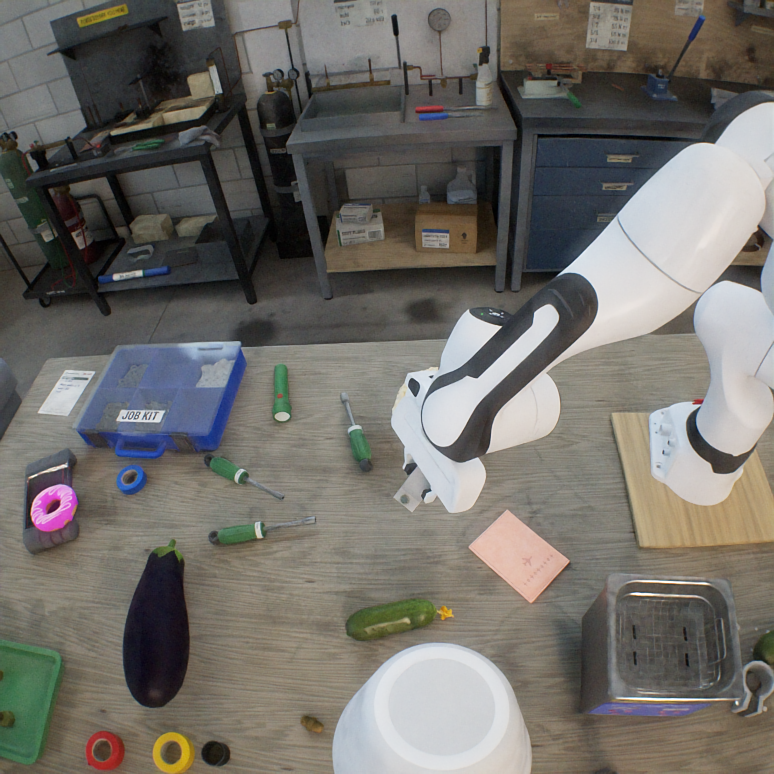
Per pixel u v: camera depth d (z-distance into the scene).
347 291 2.666
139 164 2.054
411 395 0.812
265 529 0.901
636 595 0.630
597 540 0.840
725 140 0.403
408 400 0.802
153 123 2.142
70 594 0.854
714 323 0.659
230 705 0.715
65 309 2.882
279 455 1.028
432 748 0.366
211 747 0.671
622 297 0.434
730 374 0.674
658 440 0.933
